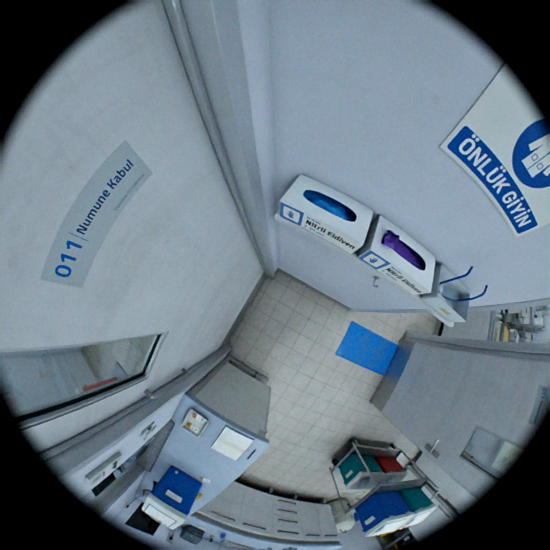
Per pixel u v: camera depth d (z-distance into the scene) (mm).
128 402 282
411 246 326
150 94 89
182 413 596
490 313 717
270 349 1518
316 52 97
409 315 1568
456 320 295
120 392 244
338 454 1086
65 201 70
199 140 217
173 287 378
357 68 99
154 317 341
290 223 421
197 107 163
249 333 1563
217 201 382
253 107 195
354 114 175
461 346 693
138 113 96
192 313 550
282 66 137
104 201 125
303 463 1064
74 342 116
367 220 343
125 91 60
